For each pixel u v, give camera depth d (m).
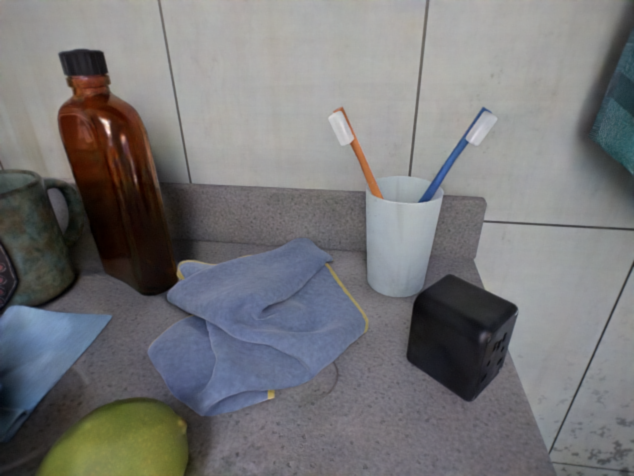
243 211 0.436
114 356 0.301
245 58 0.376
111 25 0.380
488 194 0.404
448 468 0.222
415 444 0.235
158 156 0.439
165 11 0.366
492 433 0.241
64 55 0.287
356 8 0.343
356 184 0.420
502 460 0.226
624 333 0.459
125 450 0.172
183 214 0.449
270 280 0.334
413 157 0.397
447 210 0.400
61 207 0.470
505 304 0.251
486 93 0.359
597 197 0.389
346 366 0.291
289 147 0.412
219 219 0.445
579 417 0.532
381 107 0.379
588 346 0.475
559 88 0.349
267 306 0.324
